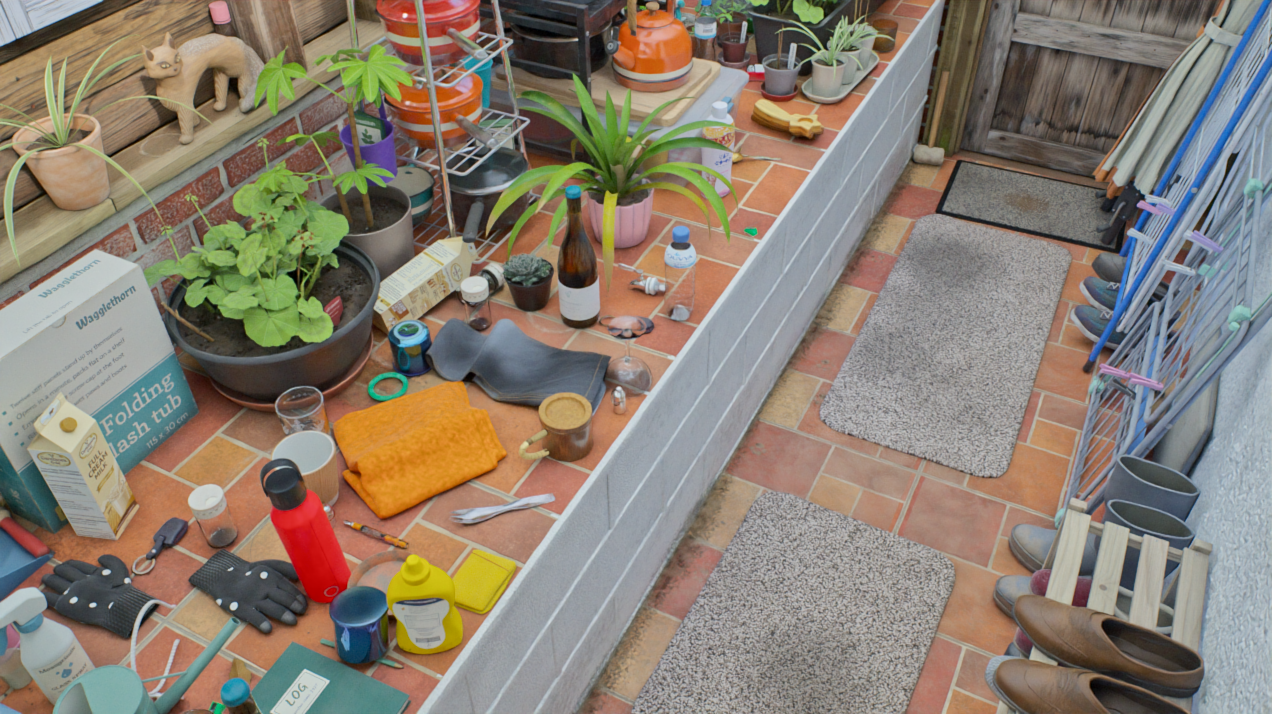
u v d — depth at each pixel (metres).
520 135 2.291
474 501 1.739
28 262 1.703
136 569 1.642
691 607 2.297
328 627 1.554
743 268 2.234
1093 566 2.262
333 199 2.155
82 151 1.712
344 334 1.820
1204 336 2.807
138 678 1.359
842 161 2.819
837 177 2.821
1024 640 1.891
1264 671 1.364
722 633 2.244
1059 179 3.650
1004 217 3.459
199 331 1.812
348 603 1.480
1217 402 2.310
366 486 1.721
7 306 1.612
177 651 1.526
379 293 2.054
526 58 2.475
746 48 3.071
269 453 1.831
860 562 2.384
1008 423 2.721
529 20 2.305
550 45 2.422
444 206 2.289
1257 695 1.357
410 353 1.940
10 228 1.517
